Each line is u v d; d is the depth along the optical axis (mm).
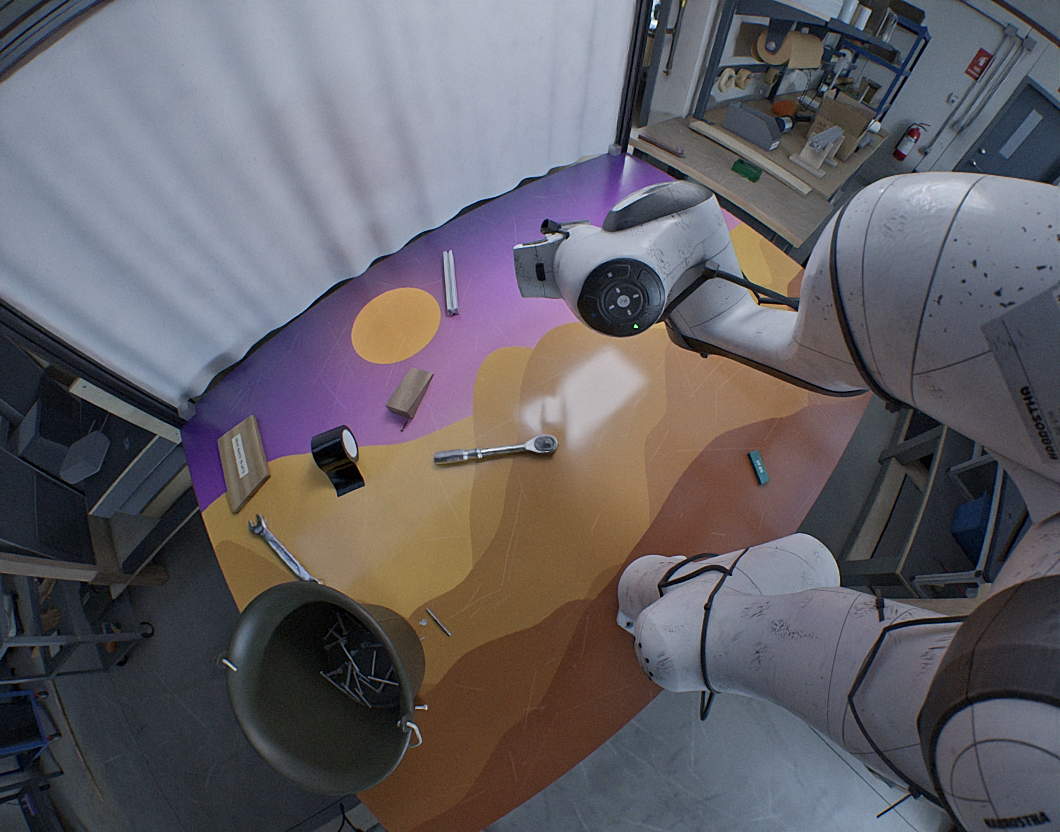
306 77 475
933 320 81
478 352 840
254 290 751
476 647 597
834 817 864
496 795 478
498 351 840
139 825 692
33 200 234
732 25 984
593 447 749
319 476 723
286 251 747
